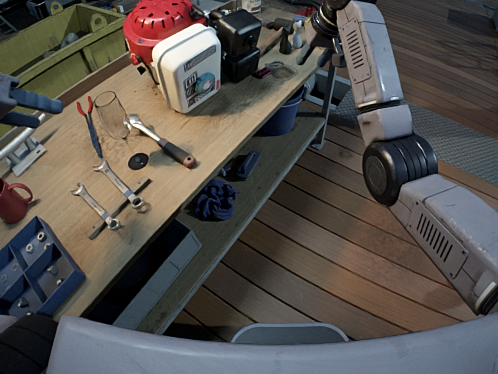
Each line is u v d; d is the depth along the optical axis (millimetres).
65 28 1813
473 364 80
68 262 402
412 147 370
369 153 400
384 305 1103
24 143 644
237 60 809
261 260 1242
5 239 435
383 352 88
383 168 365
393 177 348
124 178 605
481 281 210
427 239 299
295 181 1584
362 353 88
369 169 405
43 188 550
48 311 347
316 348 90
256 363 83
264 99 845
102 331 83
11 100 255
